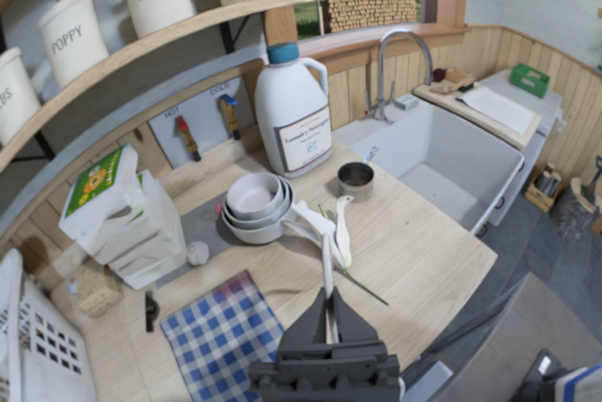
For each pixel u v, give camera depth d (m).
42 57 0.203
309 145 0.570
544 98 1.097
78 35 0.177
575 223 1.212
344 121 0.906
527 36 1.145
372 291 0.411
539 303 0.357
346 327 0.138
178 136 0.547
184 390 0.303
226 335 0.369
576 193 1.156
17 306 0.151
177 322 0.373
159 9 0.244
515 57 1.353
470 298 1.238
